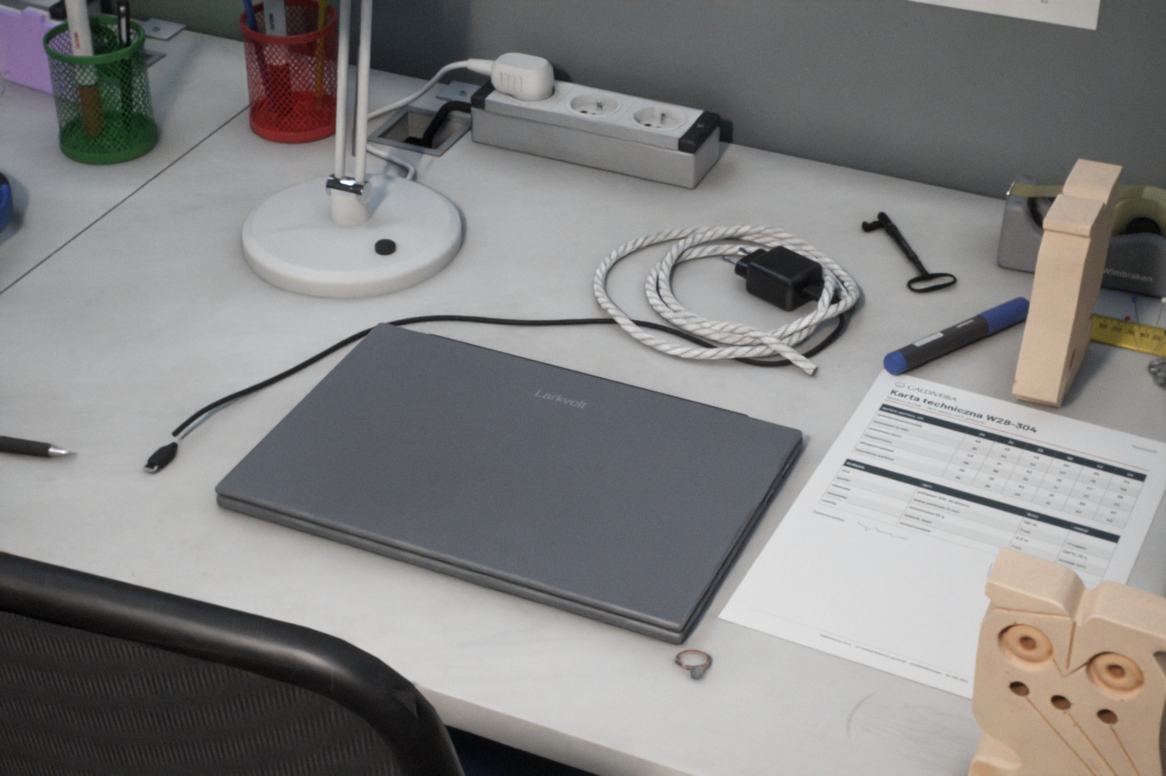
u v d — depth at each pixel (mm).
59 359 1402
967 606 1184
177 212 1577
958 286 1488
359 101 1480
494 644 1156
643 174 1621
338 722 815
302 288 1473
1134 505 1266
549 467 1268
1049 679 992
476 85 1762
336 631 1164
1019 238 1489
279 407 1354
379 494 1244
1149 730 978
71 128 1631
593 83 1710
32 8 1720
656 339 1410
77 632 827
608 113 1625
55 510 1259
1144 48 1488
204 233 1549
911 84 1584
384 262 1478
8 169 1635
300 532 1241
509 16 1711
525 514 1228
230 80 1776
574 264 1512
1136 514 1258
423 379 1351
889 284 1490
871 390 1372
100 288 1481
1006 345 1421
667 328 1431
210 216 1572
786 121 1650
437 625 1169
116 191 1605
